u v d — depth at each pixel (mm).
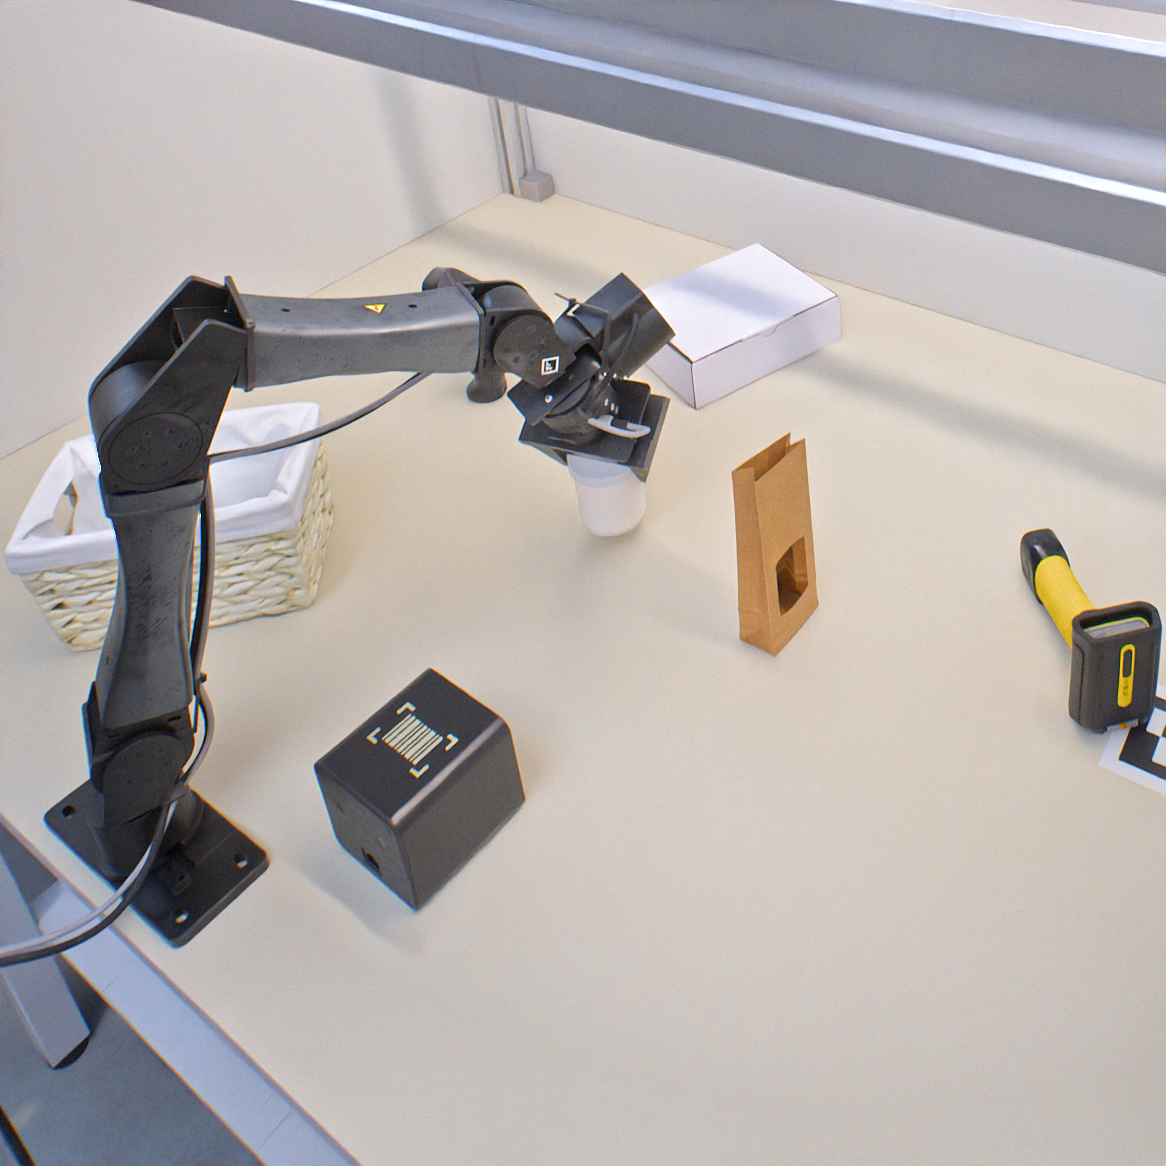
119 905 840
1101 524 1201
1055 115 198
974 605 1108
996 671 1039
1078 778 944
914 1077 755
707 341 1395
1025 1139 724
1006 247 1464
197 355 773
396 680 1044
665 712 1008
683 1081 756
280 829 918
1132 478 1262
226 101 1477
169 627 827
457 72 266
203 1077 1273
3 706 1028
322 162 1612
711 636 1081
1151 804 922
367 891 872
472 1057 771
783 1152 720
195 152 1455
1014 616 1095
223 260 1515
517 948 833
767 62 228
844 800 930
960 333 1518
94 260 1376
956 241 1502
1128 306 1400
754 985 807
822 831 907
